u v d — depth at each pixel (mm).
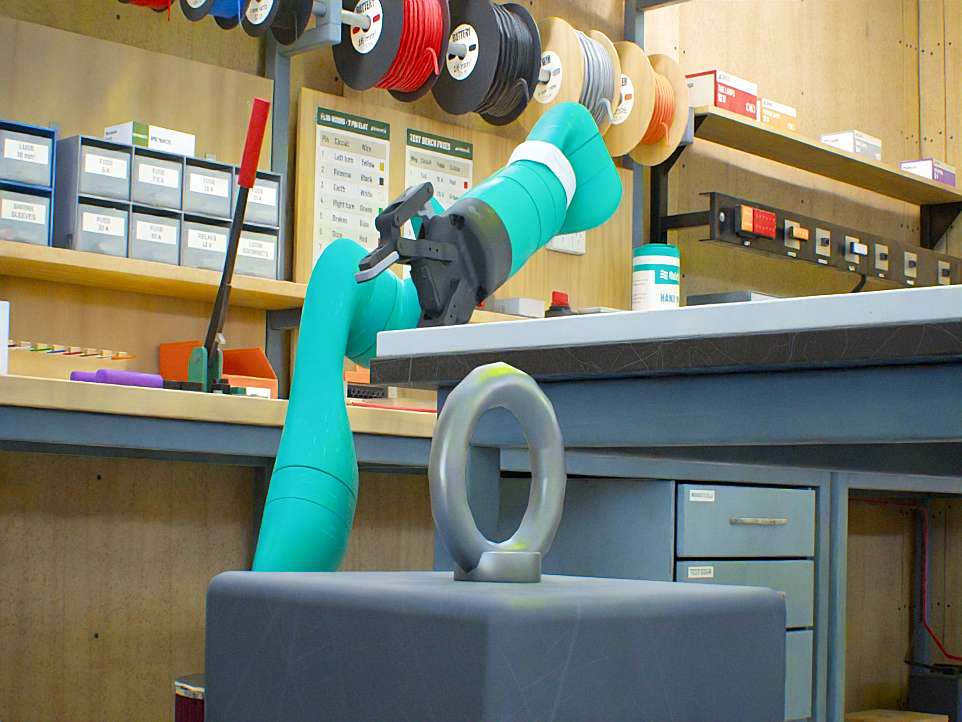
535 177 1587
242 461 3425
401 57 3480
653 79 4009
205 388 2961
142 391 2541
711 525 3557
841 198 5164
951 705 4806
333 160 3627
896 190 5203
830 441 1137
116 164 3026
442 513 815
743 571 3634
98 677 3243
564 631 721
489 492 1395
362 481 3746
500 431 1354
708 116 4343
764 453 1672
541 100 3910
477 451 1386
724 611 803
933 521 5406
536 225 1569
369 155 3701
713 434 1202
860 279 5228
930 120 5496
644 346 1201
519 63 3694
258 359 3295
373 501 3767
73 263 2909
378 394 3256
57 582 3185
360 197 3679
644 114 4023
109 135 3127
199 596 3423
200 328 3368
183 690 1164
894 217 5388
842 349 1082
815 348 1097
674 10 4595
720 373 1201
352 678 757
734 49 4789
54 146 2933
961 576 5319
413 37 3476
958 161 5413
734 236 4308
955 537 5344
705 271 4656
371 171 3703
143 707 3315
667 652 770
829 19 5153
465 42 3704
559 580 872
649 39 4512
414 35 3475
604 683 739
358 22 3485
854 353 1075
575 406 1298
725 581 3587
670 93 4120
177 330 3328
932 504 5376
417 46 3488
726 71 4757
